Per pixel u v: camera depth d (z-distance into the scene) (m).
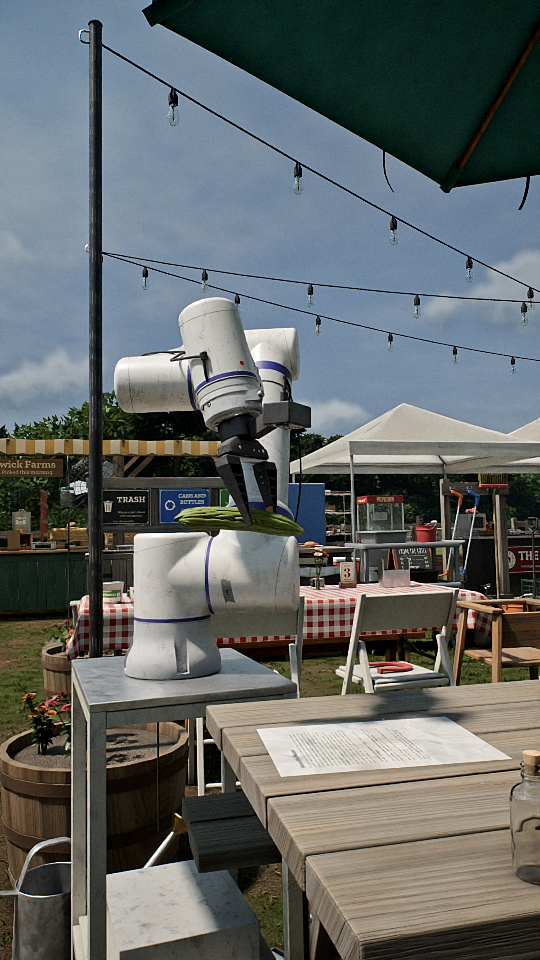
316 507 7.072
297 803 0.767
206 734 3.673
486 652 3.098
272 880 2.146
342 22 1.641
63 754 2.171
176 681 1.362
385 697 1.239
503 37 1.814
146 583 1.419
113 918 1.359
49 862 1.924
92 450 2.245
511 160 2.177
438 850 0.648
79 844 1.568
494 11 1.730
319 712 1.146
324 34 1.656
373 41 1.707
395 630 3.209
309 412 1.071
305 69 1.725
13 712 4.254
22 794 1.953
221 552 1.415
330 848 0.659
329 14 1.615
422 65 1.816
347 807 0.753
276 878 2.158
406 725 1.059
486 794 0.781
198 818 1.458
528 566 10.630
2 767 2.021
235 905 1.397
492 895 0.567
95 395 2.259
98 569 2.219
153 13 1.488
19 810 1.960
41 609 9.162
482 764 0.880
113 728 2.446
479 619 3.310
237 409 1.070
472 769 0.862
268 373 1.688
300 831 0.695
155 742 2.276
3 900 2.061
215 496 6.236
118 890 1.465
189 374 1.213
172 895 1.441
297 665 2.855
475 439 10.745
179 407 1.245
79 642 2.885
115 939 1.298
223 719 1.116
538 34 1.814
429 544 6.114
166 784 2.047
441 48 1.785
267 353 1.723
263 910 1.967
